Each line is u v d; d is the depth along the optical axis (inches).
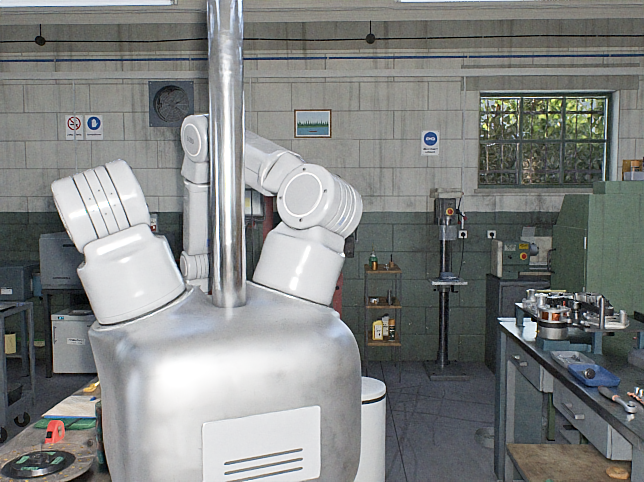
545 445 120.63
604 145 218.11
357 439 35.27
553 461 113.40
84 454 58.55
